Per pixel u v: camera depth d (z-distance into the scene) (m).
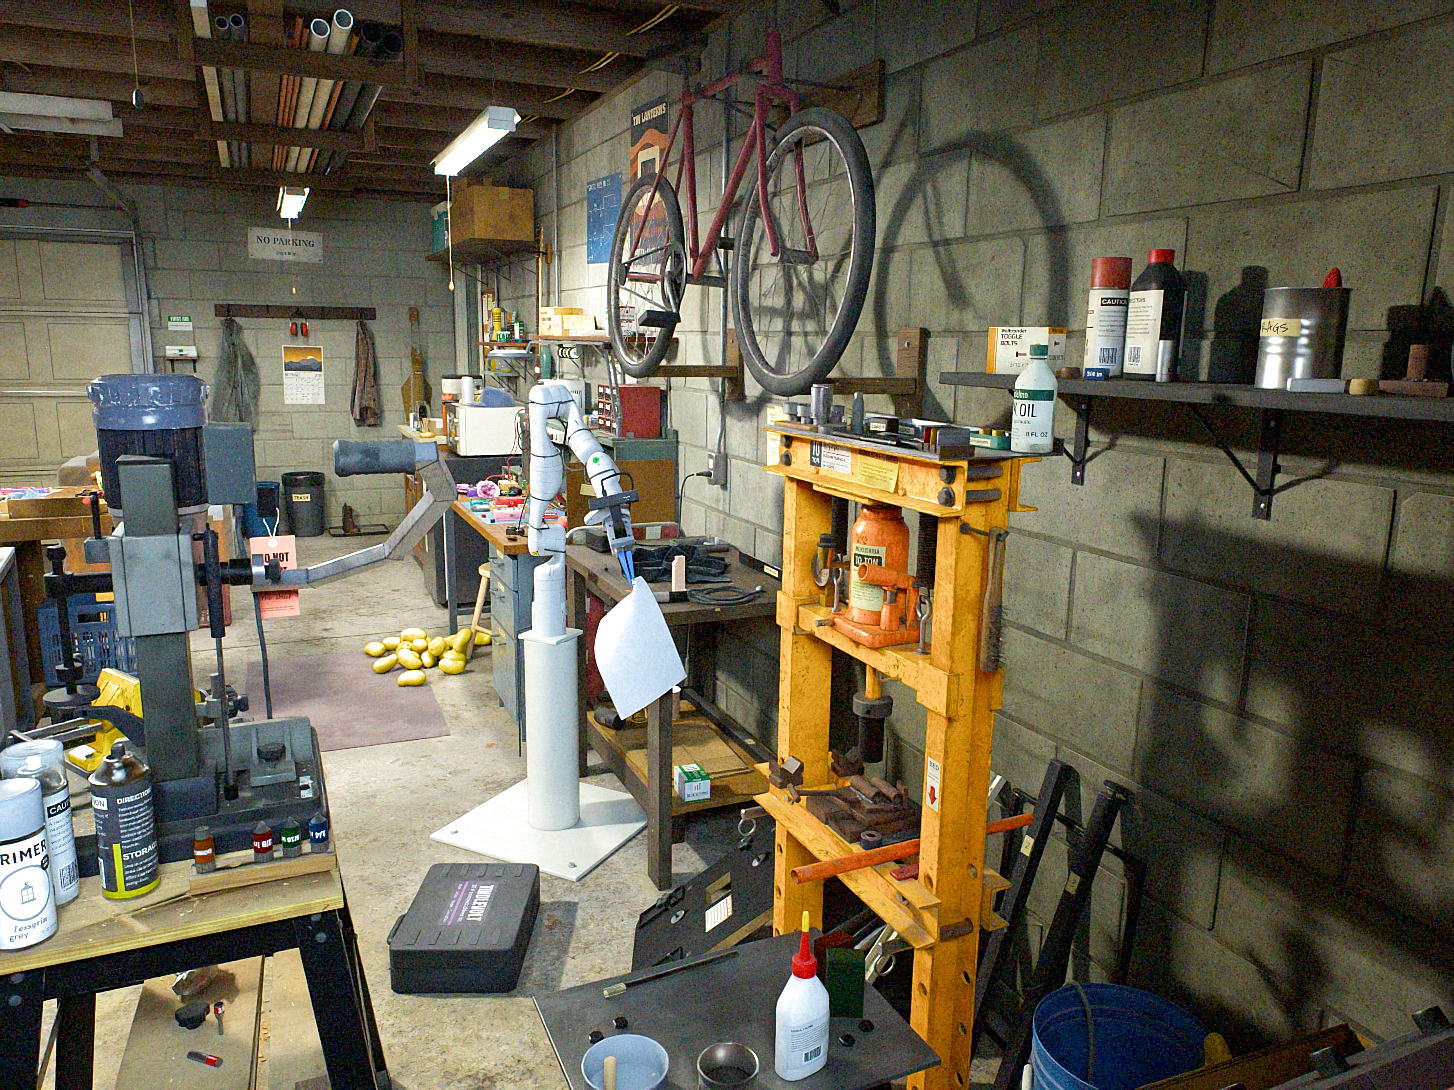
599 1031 0.899
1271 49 1.559
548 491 2.941
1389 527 1.445
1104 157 1.881
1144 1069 1.838
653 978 0.972
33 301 6.923
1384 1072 0.434
